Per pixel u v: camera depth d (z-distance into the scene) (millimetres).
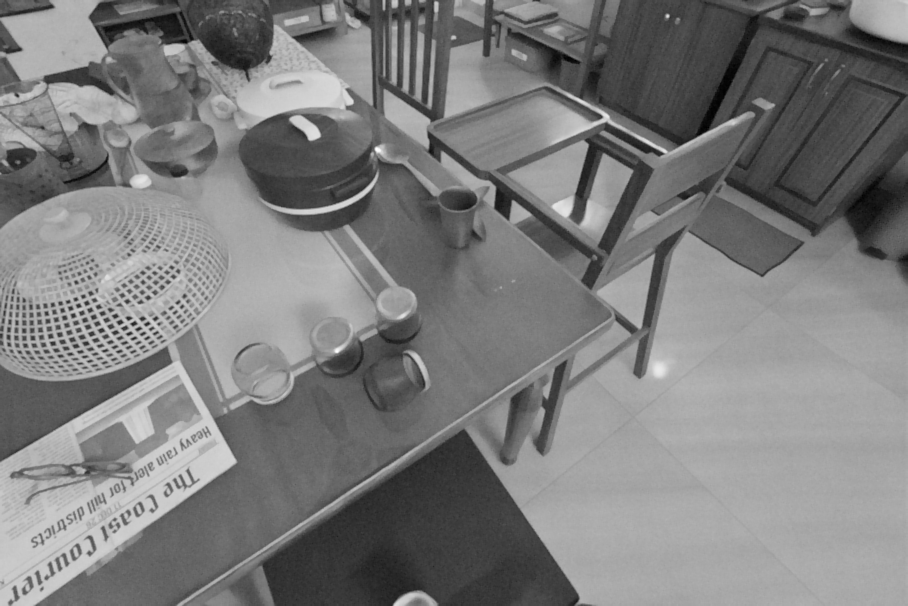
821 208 1839
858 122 1615
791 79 1726
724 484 1253
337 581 724
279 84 957
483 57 3174
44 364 590
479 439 1339
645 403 1416
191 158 869
